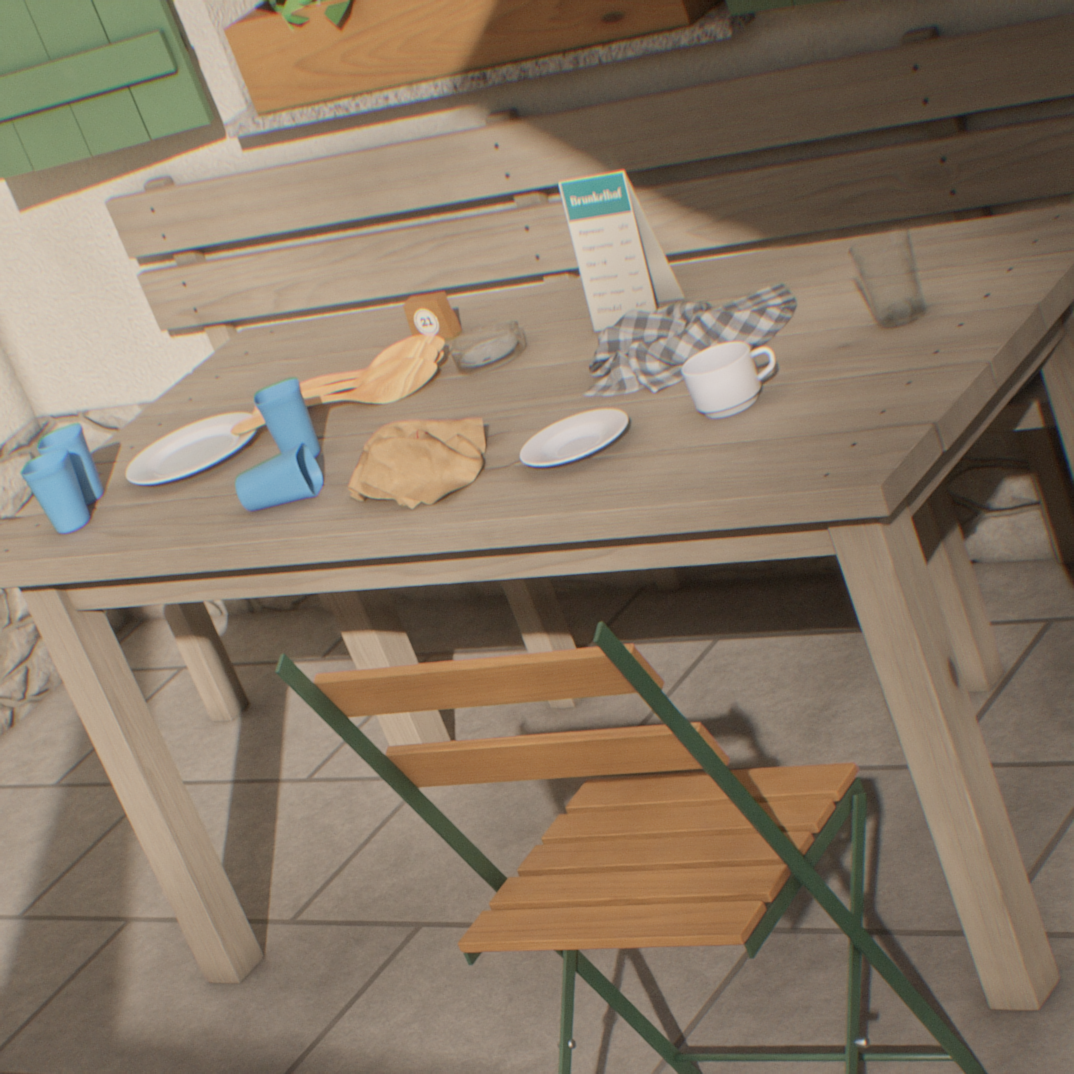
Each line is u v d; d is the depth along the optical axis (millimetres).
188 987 4552
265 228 5117
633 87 4626
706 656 4872
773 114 4461
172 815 4384
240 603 5767
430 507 3719
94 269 5462
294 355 4458
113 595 4168
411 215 5002
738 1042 3867
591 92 4672
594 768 3201
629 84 4627
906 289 3760
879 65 4321
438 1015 4206
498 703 3133
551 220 4789
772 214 4564
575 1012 4078
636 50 4500
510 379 4016
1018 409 4087
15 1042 4606
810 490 3335
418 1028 4196
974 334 3550
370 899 4579
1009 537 4737
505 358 4097
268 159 5095
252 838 4914
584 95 4682
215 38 5003
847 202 4482
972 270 3732
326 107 4872
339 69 4827
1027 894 3655
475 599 5423
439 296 4235
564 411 3836
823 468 3374
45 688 5786
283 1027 4339
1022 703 4355
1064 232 3727
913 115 4339
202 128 5132
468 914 4425
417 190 4897
